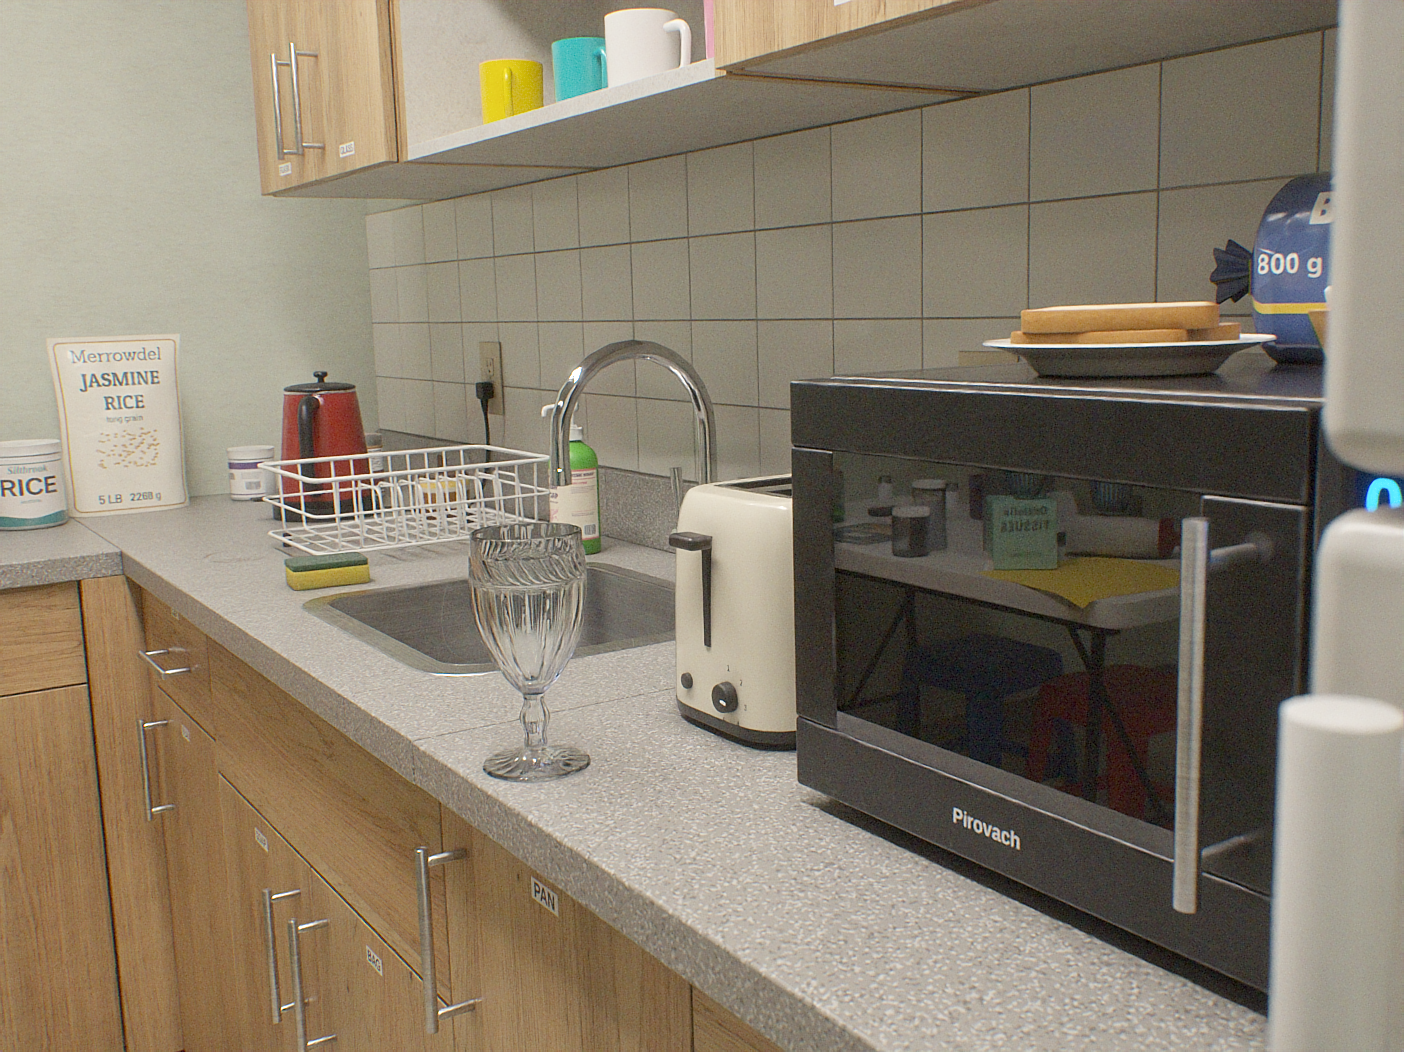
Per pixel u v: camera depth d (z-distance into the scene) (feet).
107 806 6.951
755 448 5.735
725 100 4.465
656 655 4.495
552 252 7.043
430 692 4.138
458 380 8.211
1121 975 2.310
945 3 3.123
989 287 4.526
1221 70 3.725
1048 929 2.484
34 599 6.720
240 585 5.860
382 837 4.178
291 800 4.986
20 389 8.213
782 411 5.550
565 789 3.275
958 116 4.559
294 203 8.946
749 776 3.328
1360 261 1.021
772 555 3.432
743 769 3.378
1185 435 2.151
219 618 5.316
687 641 3.711
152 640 6.820
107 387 8.034
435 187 7.343
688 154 5.912
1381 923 0.879
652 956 2.825
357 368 9.294
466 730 3.758
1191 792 2.044
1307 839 0.882
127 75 8.328
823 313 5.263
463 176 6.777
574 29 6.339
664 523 6.347
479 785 3.330
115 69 8.289
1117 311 2.605
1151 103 3.924
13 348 8.167
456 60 6.056
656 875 2.768
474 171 6.545
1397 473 1.046
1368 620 1.047
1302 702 0.913
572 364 6.994
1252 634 2.089
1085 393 2.351
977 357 4.583
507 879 3.411
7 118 8.013
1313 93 3.513
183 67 8.492
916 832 2.798
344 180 6.804
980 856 2.647
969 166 4.542
